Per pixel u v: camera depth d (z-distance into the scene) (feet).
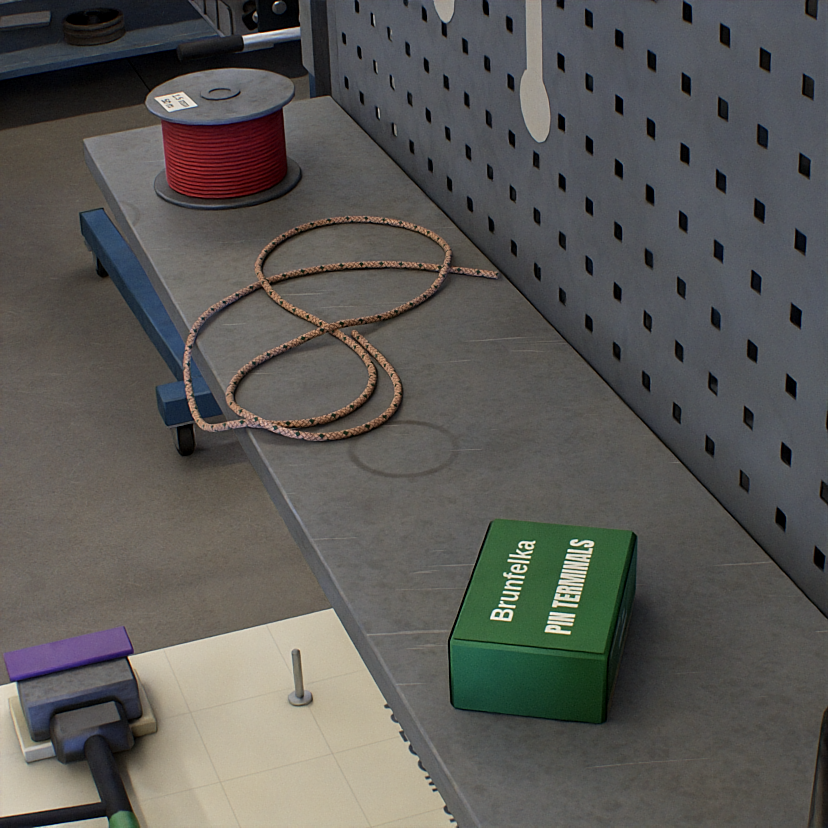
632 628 2.860
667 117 3.042
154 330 12.706
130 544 11.270
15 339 13.693
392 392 3.529
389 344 3.697
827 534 2.815
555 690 2.642
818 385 2.747
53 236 15.286
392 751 5.090
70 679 5.097
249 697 5.319
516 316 3.782
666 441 3.334
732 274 2.943
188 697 5.326
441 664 2.802
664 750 2.605
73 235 15.283
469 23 3.833
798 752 2.584
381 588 2.979
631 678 2.752
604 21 3.193
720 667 2.764
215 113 4.226
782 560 2.982
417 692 2.745
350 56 4.704
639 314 3.330
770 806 2.488
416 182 4.406
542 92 3.534
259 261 4.012
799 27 2.563
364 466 3.303
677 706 2.689
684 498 3.173
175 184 4.371
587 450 3.322
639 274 3.292
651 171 3.150
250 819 4.863
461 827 2.566
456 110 4.028
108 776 4.811
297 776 5.011
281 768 5.042
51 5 18.874
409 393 3.524
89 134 17.296
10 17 18.444
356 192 4.363
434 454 3.330
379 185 4.394
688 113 2.965
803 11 2.542
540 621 2.668
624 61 3.153
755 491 3.027
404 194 4.341
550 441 3.353
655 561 3.014
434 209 4.260
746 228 2.862
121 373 13.164
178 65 18.894
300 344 3.711
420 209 4.263
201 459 12.106
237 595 10.774
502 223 3.906
